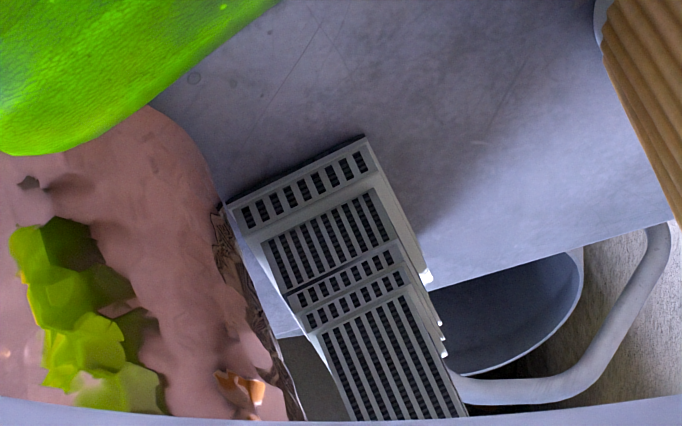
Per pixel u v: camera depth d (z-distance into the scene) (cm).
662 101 31.7
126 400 27.0
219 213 32.3
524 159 37.5
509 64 35.2
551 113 36.7
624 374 162.2
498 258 39.7
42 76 25.8
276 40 32.8
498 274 144.6
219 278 30.1
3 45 25.6
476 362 139.3
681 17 31.7
